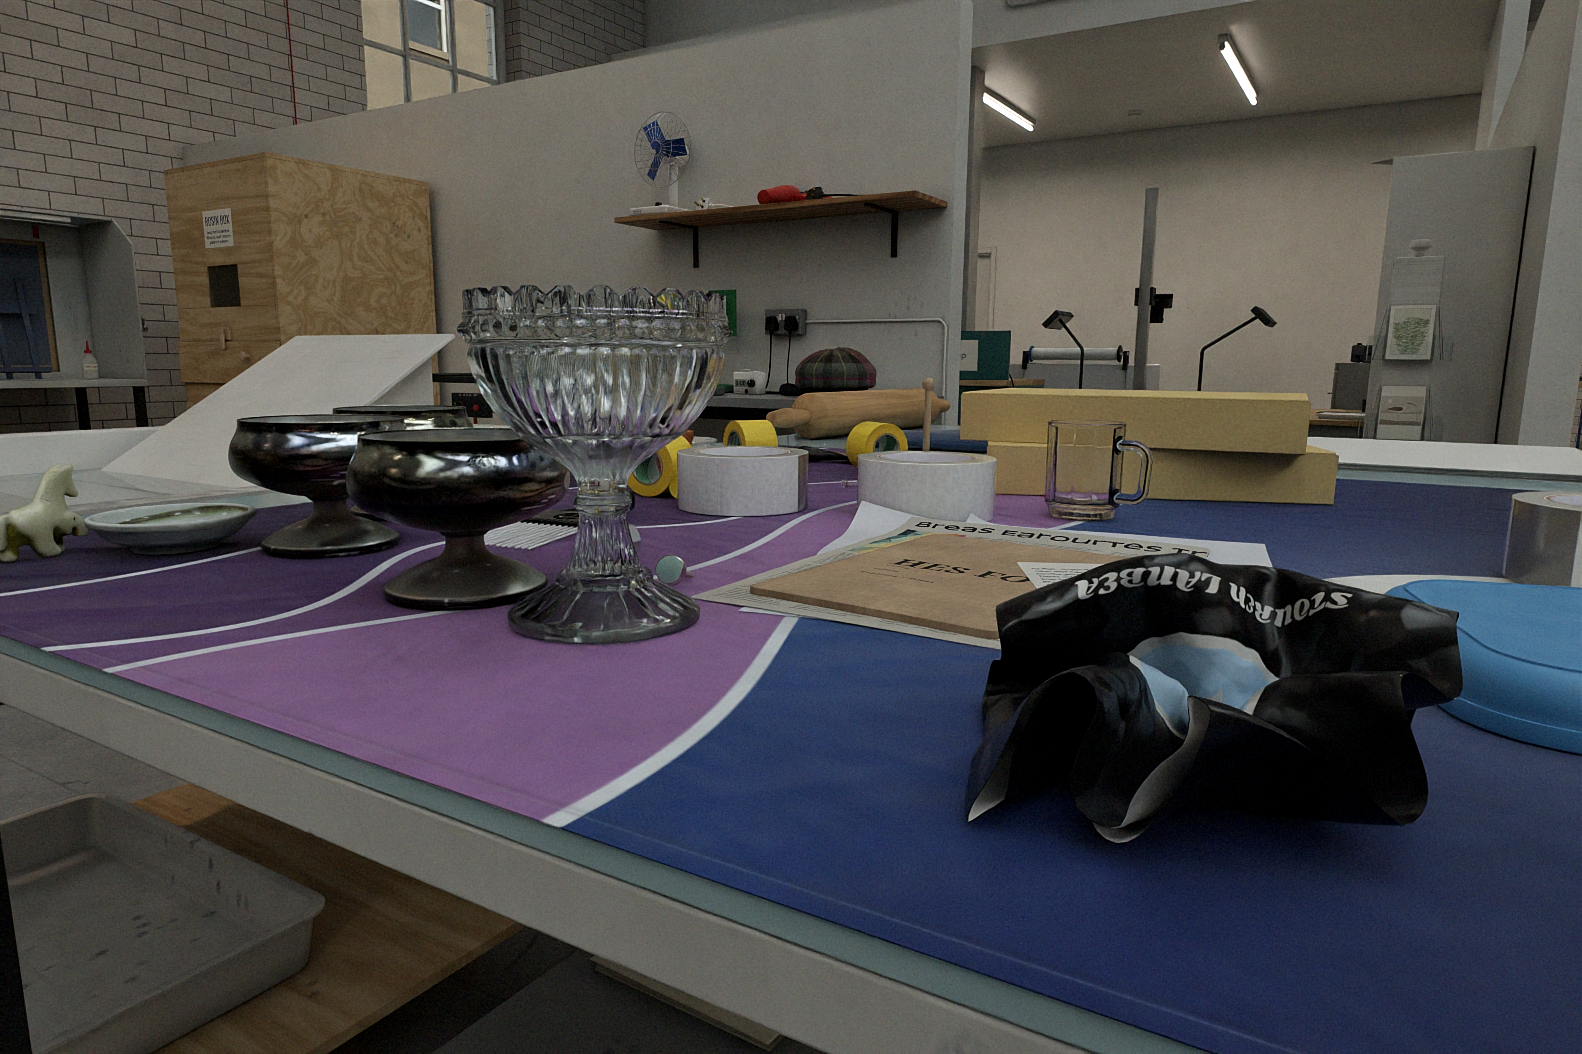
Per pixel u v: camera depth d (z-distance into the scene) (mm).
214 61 5312
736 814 276
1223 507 874
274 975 1242
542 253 3983
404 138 4310
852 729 341
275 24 5570
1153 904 232
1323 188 7892
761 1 7562
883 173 3162
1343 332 7965
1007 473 943
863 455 818
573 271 3911
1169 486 916
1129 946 215
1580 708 321
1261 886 240
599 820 272
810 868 247
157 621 473
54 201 4754
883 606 491
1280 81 7021
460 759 313
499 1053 1100
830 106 3225
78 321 4655
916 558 607
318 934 1363
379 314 4076
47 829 1544
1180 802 253
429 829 303
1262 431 865
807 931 231
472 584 503
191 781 378
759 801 285
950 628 461
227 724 357
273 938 1229
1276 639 319
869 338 3274
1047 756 283
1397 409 2745
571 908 273
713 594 533
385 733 334
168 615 484
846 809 280
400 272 4141
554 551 652
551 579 569
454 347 4337
